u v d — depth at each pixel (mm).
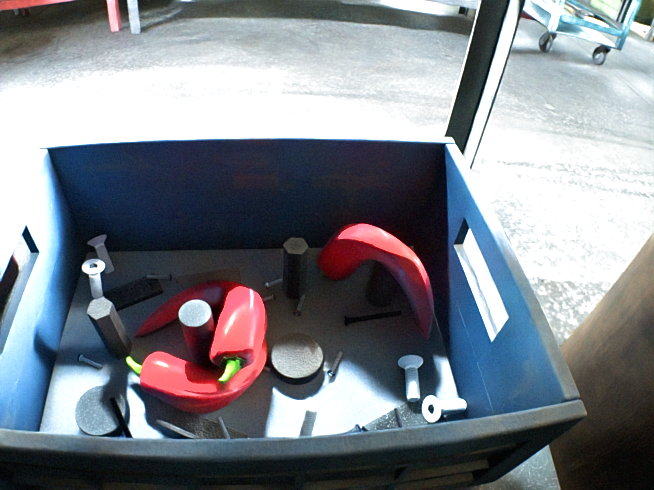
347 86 1313
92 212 440
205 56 1415
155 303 440
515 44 1863
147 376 352
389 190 464
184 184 429
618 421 381
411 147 426
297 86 1286
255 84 1278
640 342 362
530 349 282
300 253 411
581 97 1514
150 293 441
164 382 346
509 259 318
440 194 442
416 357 397
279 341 407
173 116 1119
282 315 445
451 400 378
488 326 349
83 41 1525
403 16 1940
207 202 450
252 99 1208
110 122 1086
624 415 373
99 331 358
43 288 368
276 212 471
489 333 344
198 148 401
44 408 355
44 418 337
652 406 340
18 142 1007
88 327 410
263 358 381
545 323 278
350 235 402
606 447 399
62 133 1041
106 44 1494
